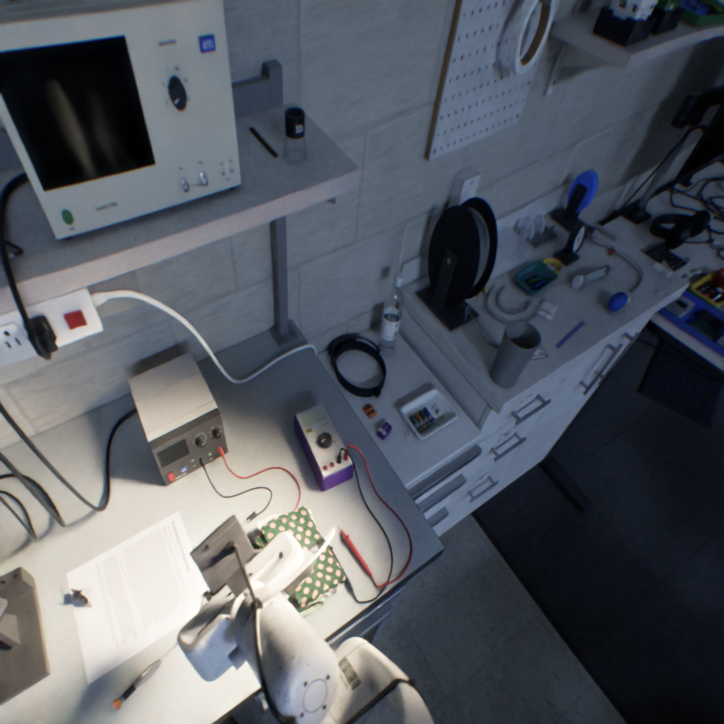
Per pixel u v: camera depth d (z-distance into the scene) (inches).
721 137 53.97
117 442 35.16
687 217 62.68
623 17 35.24
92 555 30.27
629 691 62.00
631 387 91.48
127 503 32.39
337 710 14.52
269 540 28.35
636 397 90.10
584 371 53.07
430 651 63.91
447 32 33.65
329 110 31.93
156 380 32.75
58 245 20.09
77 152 18.27
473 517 75.24
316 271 41.04
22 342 20.33
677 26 37.94
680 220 63.40
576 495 76.52
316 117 31.69
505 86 39.12
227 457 34.68
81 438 35.26
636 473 80.70
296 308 42.70
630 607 68.06
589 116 50.04
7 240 20.06
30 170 17.86
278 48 27.69
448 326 45.30
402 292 48.79
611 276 50.47
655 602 68.58
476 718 59.62
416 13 31.41
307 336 46.31
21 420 33.84
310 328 45.75
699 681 63.05
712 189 69.20
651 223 64.84
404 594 68.10
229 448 35.13
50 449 34.63
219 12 18.09
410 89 34.70
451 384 46.64
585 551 72.61
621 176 62.80
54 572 29.58
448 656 63.62
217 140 20.87
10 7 15.96
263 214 22.87
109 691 26.00
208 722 25.33
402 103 35.03
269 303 40.31
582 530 74.56
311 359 40.45
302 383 38.89
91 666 26.64
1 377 30.92
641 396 90.24
